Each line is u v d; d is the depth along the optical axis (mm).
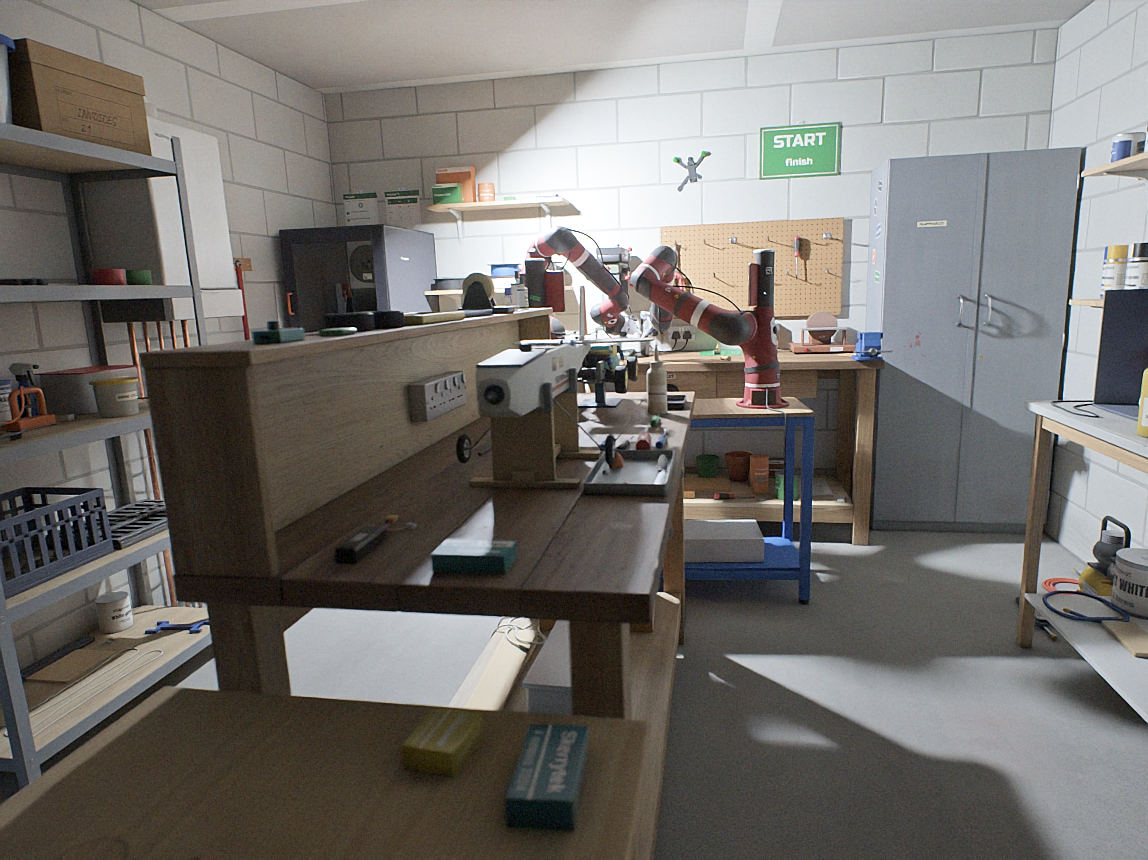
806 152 3747
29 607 1885
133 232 2550
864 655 2476
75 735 2020
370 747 820
